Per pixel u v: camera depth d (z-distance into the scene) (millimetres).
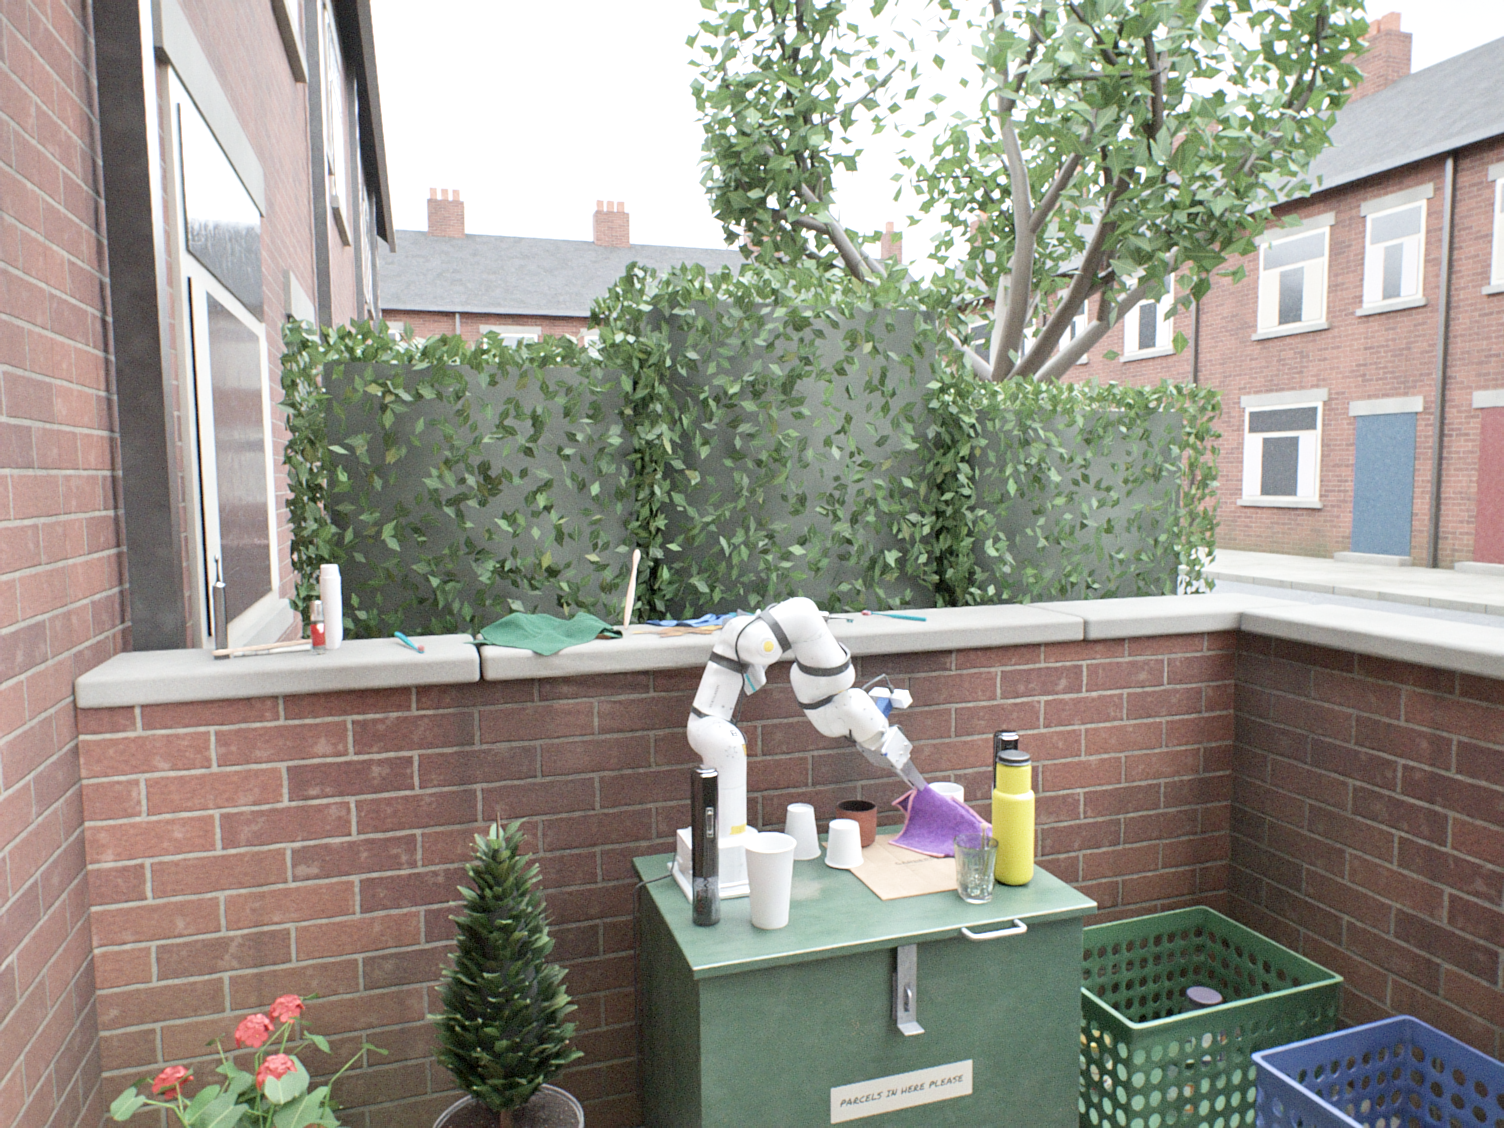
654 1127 1990
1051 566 2749
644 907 2005
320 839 1889
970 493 2650
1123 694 2414
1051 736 2362
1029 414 2630
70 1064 1655
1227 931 2388
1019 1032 1801
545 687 1993
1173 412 2829
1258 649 2436
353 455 2181
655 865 1999
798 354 2532
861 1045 1705
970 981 1761
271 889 1870
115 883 1790
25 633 1537
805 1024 1670
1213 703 2498
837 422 2579
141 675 1758
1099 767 2410
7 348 1511
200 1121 1486
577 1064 2076
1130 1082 1951
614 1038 2096
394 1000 1954
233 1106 1502
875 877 1919
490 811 1980
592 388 2265
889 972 1710
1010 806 1863
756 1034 1644
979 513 2599
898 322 2608
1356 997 2211
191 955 1838
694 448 2441
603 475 2299
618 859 2067
